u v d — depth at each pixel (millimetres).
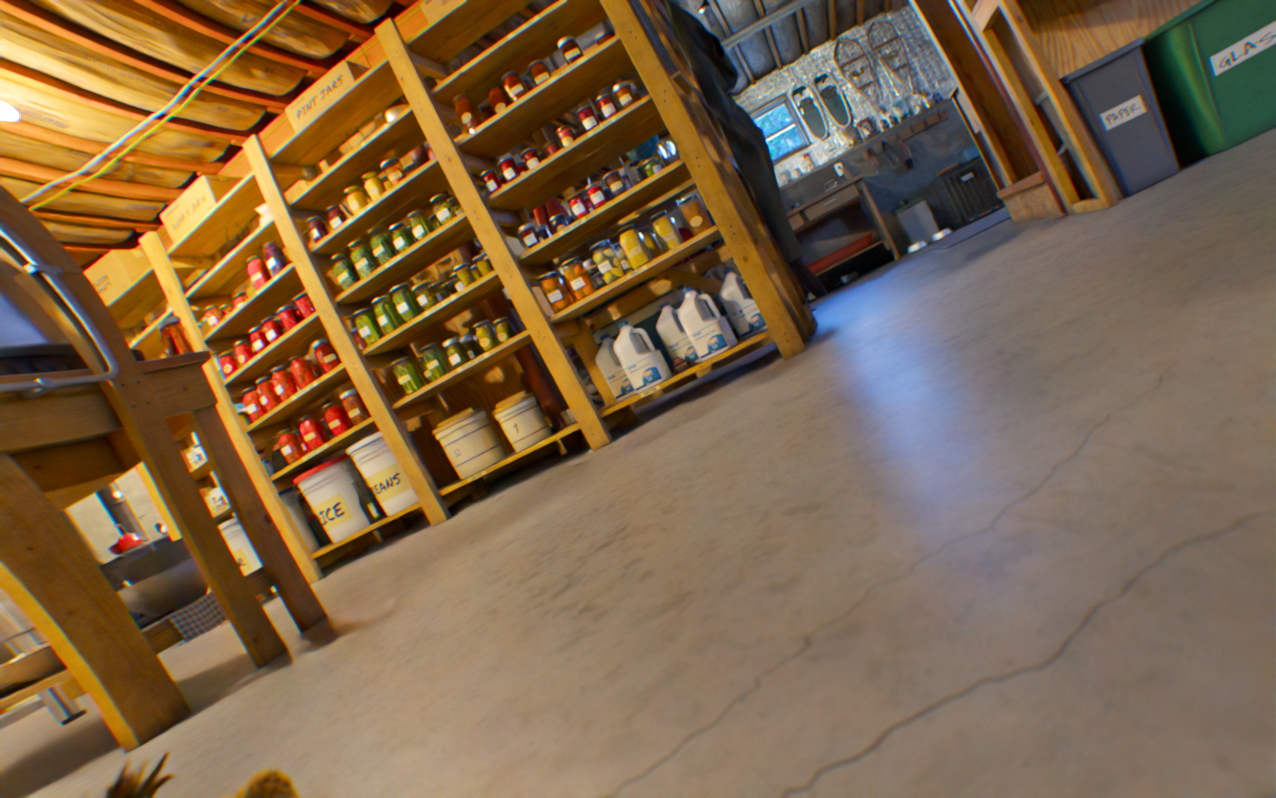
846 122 6737
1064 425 649
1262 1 1966
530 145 5602
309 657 1400
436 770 580
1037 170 3567
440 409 3348
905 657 424
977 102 3491
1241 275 778
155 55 2533
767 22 5259
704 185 2491
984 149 3921
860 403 1200
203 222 3109
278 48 2845
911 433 880
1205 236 1065
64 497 1939
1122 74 2054
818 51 6730
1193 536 372
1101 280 1172
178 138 2996
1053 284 1371
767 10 5226
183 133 3003
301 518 3538
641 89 5502
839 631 496
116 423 1524
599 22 2801
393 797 558
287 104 3246
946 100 6460
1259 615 298
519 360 3267
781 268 3001
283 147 2911
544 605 945
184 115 2870
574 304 2739
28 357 1520
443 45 2837
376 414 3013
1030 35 2072
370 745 713
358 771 651
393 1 3248
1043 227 2598
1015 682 346
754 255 2500
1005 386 872
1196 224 1192
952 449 747
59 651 1324
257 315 3356
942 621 441
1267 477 389
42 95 2592
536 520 1739
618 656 649
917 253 5690
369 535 3809
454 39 2832
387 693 884
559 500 1887
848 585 559
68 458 1868
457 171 2699
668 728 480
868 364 1555
